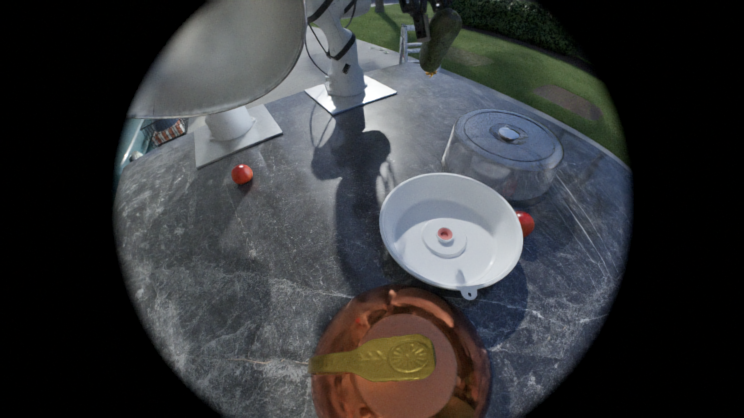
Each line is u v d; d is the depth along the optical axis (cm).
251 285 42.7
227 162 70.0
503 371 31.0
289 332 36.9
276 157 69.8
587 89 300.4
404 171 62.2
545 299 37.5
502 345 33.5
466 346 27.0
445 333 26.9
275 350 35.0
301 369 33.1
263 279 43.5
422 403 22.0
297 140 75.5
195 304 40.2
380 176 61.4
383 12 821.1
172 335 35.9
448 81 102.8
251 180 63.3
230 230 51.9
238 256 47.1
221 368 32.8
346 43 80.0
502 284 40.2
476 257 44.0
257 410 28.9
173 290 42.0
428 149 68.2
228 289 42.2
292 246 48.2
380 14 788.2
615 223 46.4
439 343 26.0
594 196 52.5
